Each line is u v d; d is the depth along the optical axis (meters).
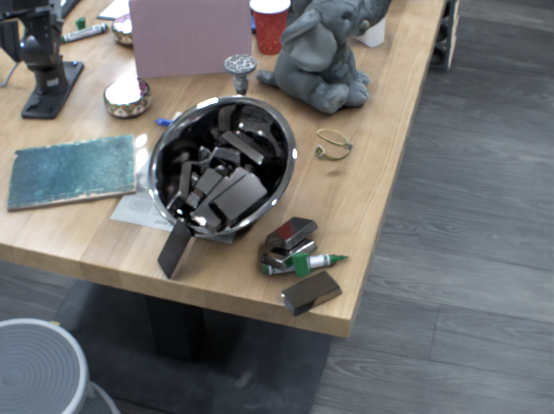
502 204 2.503
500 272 2.307
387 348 2.124
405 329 2.167
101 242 1.315
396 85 1.617
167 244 1.263
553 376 2.052
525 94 2.914
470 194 2.534
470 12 3.326
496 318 2.190
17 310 2.204
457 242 2.389
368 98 1.558
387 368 2.079
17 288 2.260
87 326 2.146
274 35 1.653
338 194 1.394
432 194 2.533
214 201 1.223
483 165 2.631
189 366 2.060
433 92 2.912
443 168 2.619
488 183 2.570
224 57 1.624
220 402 1.985
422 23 1.790
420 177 2.588
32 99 1.579
